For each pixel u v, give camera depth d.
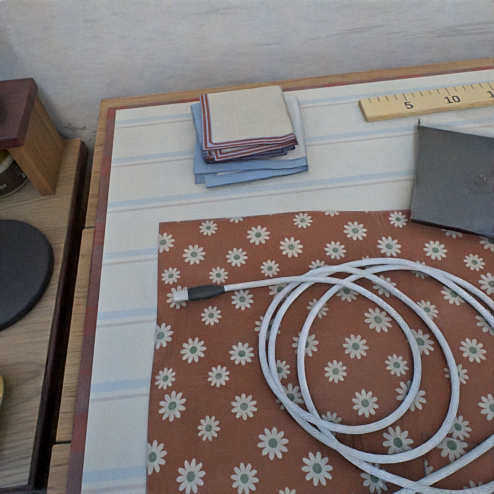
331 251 0.381
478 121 0.458
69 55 0.493
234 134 0.428
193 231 0.401
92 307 0.368
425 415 0.304
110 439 0.309
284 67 0.534
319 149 0.450
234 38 0.494
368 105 0.471
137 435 0.309
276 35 0.496
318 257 0.378
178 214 0.415
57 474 0.307
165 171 0.446
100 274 0.386
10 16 0.449
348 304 0.353
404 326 0.334
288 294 0.361
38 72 0.508
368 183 0.422
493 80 0.492
